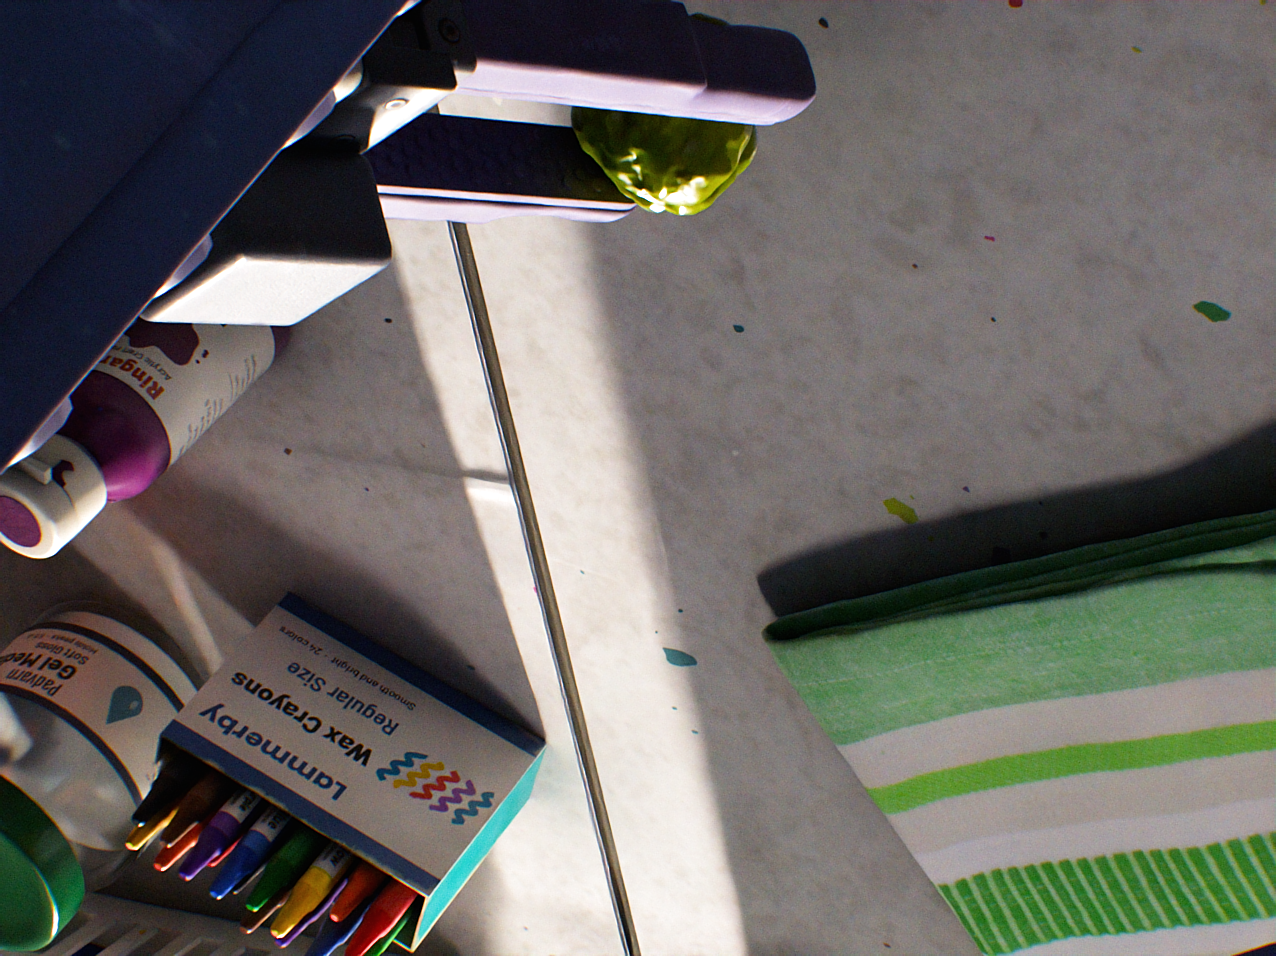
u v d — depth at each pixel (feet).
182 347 2.565
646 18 1.888
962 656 2.431
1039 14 2.095
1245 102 2.056
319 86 0.321
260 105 0.315
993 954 2.651
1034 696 2.447
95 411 2.502
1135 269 2.186
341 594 2.869
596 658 2.742
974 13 2.121
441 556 2.763
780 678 2.637
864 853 2.723
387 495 2.748
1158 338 2.215
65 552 3.049
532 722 2.844
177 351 2.560
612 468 2.581
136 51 0.302
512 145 2.025
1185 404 2.237
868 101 2.212
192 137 0.307
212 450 2.834
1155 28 2.056
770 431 2.463
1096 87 2.107
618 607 2.686
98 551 3.020
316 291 1.758
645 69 1.868
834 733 2.580
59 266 0.290
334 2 0.327
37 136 0.290
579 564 2.676
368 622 2.875
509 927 3.061
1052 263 2.220
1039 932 2.615
